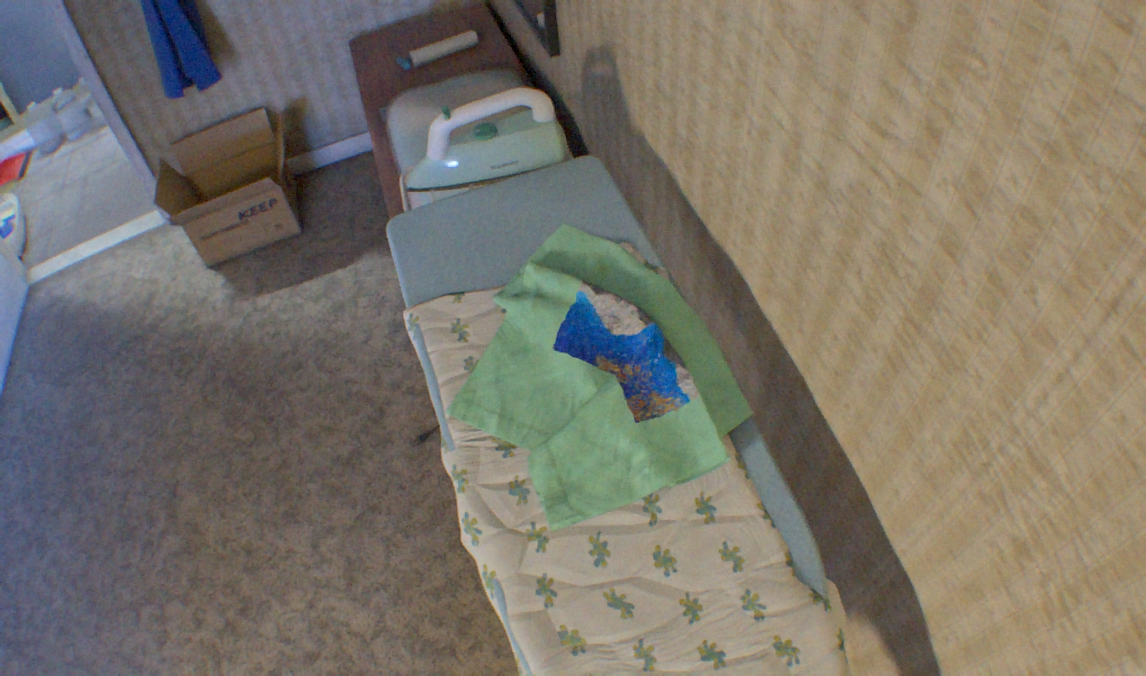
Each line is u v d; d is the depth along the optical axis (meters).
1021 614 0.609
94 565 1.771
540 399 0.964
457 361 1.010
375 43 2.180
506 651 1.618
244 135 2.334
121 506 1.878
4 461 1.987
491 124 1.196
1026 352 0.530
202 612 1.693
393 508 1.842
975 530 0.670
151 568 1.765
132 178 2.760
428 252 1.131
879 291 0.740
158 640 1.646
